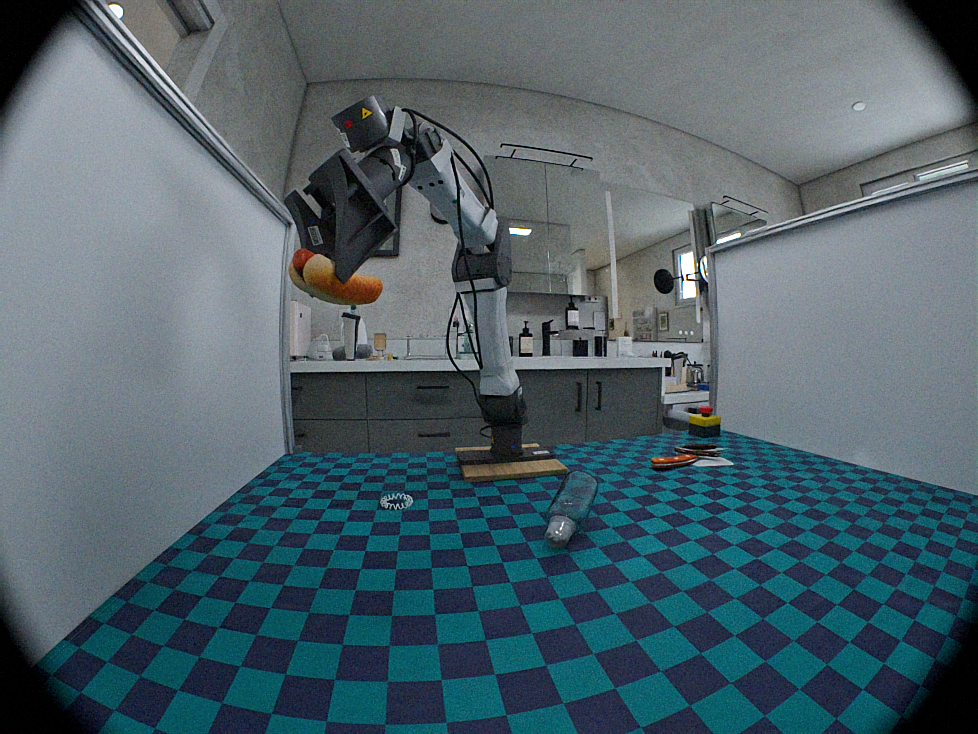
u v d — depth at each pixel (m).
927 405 0.312
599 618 0.250
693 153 2.022
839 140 1.466
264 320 0.630
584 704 0.159
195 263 0.374
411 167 0.394
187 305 0.365
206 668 0.143
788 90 1.241
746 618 0.206
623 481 0.588
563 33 1.273
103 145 0.162
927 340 0.314
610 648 0.211
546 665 0.201
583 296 1.752
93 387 0.198
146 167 0.235
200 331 0.401
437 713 0.155
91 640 0.106
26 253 0.106
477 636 0.237
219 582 0.249
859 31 0.576
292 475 0.591
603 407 1.315
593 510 0.481
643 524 0.421
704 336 2.056
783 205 2.246
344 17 1.078
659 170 1.961
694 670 0.168
